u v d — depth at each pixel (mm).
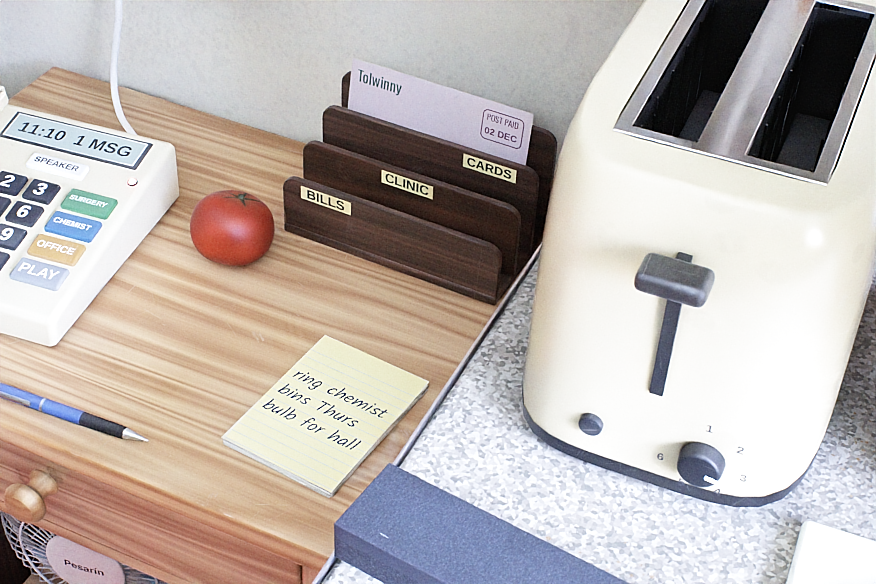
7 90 1407
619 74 721
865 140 682
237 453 955
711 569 718
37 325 1013
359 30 1172
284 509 919
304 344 1041
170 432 968
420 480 722
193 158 1217
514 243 1079
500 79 1140
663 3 780
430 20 1136
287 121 1267
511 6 1095
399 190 1103
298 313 1067
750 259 648
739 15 812
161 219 1150
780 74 725
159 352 1029
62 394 992
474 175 1100
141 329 1047
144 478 935
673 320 678
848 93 713
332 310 1072
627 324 694
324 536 903
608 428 739
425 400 1001
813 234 638
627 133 679
